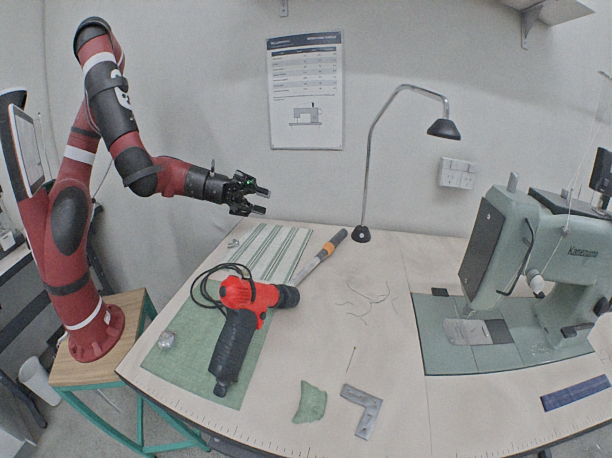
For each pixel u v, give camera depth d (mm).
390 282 475
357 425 236
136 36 558
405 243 606
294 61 530
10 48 390
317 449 212
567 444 342
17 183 215
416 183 602
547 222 191
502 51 368
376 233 657
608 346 173
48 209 296
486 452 158
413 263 527
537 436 139
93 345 385
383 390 275
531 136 434
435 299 417
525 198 215
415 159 574
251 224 721
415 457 186
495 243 231
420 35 427
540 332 284
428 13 393
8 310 591
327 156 632
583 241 169
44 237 286
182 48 564
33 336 750
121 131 353
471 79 436
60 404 594
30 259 548
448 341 327
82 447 476
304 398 266
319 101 566
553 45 284
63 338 387
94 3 487
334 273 510
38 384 500
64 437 465
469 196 572
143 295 594
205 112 650
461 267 322
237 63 563
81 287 360
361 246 601
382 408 252
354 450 208
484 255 255
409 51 455
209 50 557
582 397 139
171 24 528
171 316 393
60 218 305
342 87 536
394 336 355
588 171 378
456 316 371
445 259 532
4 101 148
